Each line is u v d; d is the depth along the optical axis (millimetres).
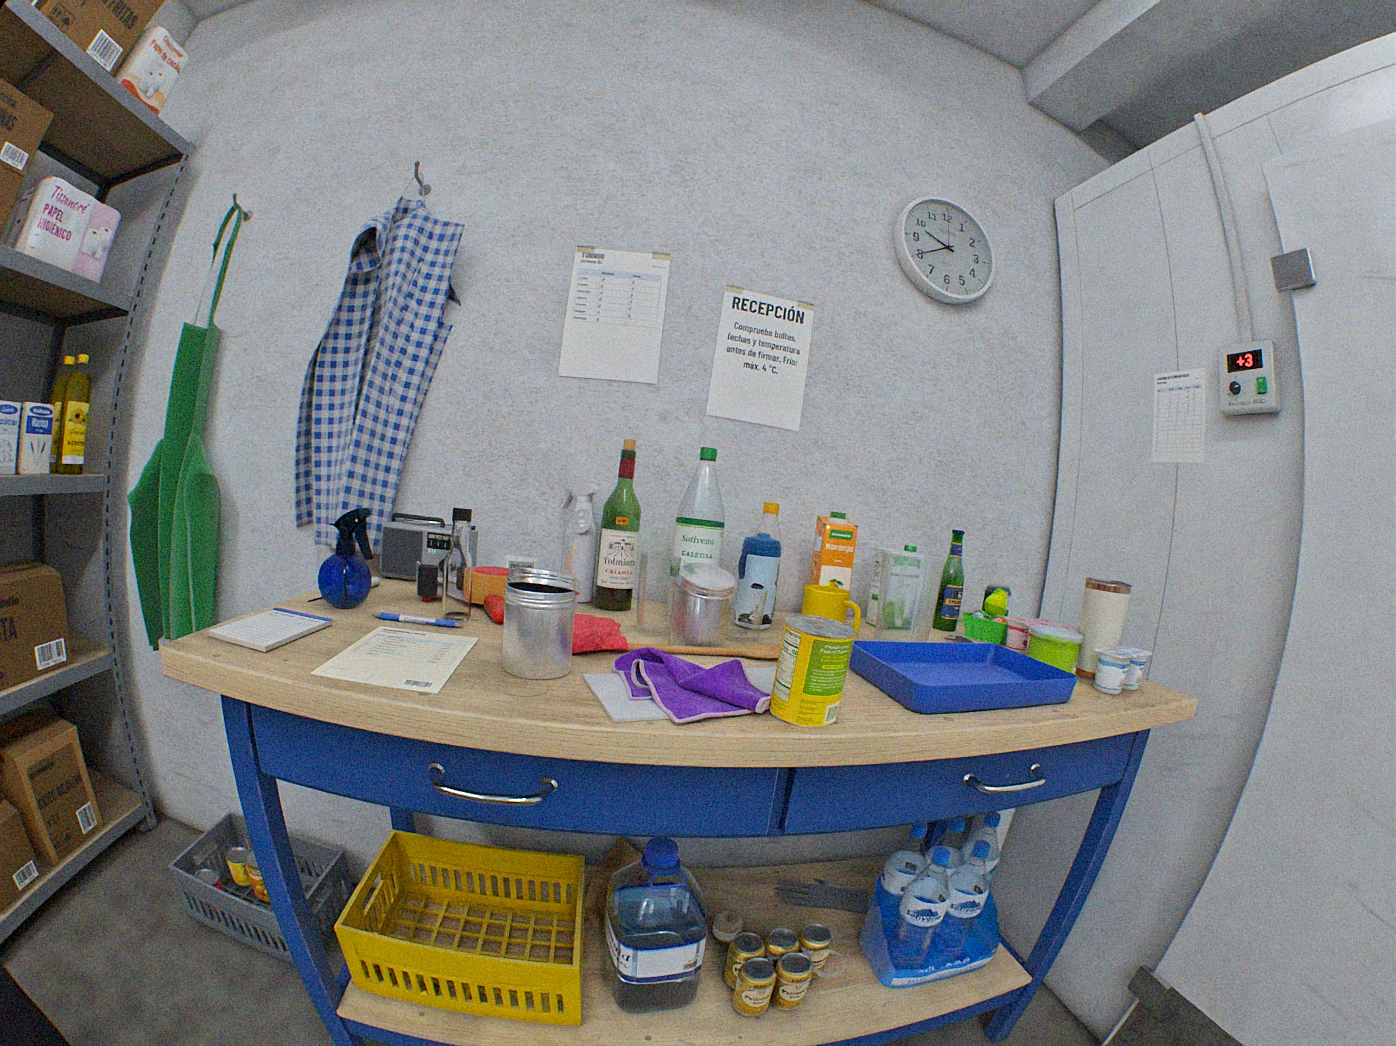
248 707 452
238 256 850
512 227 993
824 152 1102
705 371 1101
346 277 795
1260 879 460
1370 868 253
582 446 1069
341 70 831
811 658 518
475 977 588
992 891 1228
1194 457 833
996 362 1232
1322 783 408
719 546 990
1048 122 1222
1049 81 1072
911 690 592
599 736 468
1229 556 736
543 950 790
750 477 1139
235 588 932
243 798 448
